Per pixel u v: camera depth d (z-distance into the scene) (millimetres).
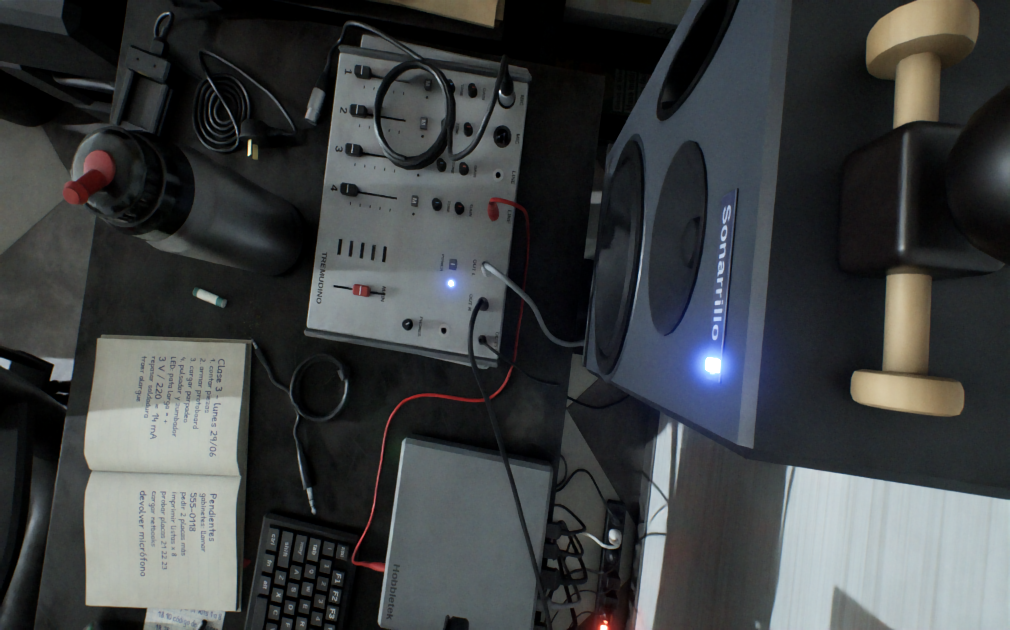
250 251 537
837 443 176
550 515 650
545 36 883
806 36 181
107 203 376
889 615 507
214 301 649
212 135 666
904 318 159
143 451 632
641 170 370
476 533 610
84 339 659
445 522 611
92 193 360
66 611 648
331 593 626
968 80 180
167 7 672
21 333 1411
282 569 630
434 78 594
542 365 656
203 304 660
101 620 648
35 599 904
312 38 670
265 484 653
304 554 629
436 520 611
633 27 904
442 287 586
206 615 647
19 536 742
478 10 654
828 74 180
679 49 303
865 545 550
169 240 436
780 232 179
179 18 671
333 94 668
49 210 1421
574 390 1402
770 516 744
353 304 586
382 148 573
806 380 177
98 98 1024
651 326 308
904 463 176
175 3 630
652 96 368
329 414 643
